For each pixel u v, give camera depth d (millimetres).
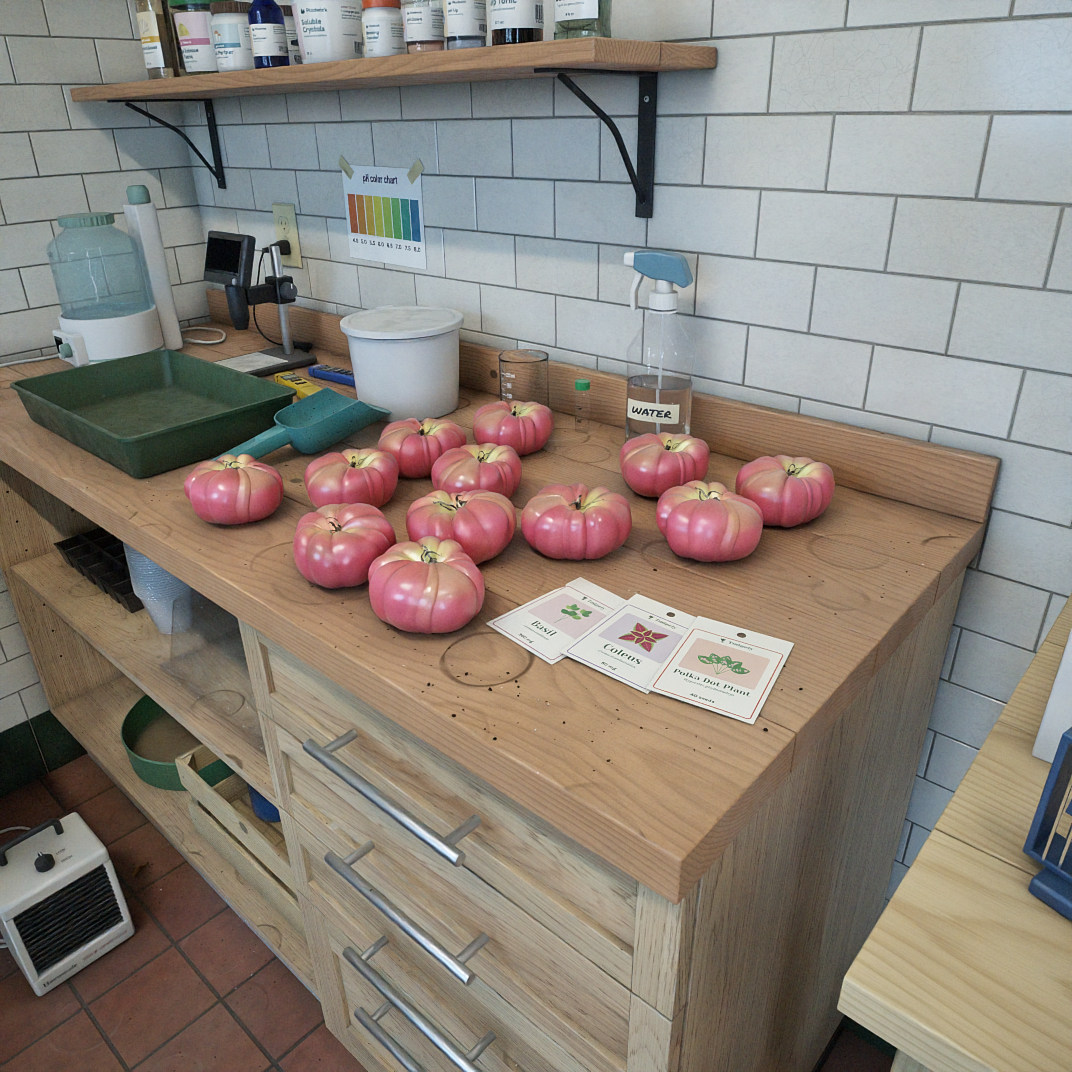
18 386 1191
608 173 1053
